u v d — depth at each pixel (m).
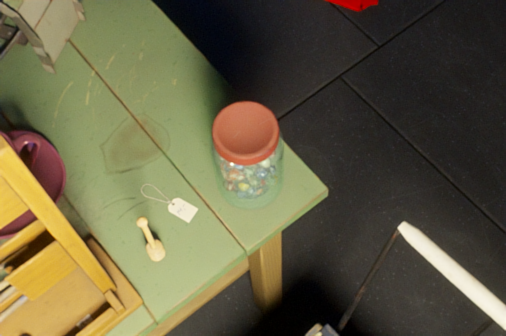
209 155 0.918
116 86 0.974
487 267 1.474
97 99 0.965
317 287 1.466
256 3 1.826
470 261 1.481
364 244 1.506
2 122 0.953
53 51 0.983
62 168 0.897
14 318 0.813
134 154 0.923
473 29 1.759
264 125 0.776
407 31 1.766
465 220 1.524
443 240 1.504
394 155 1.604
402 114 1.654
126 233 0.871
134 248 0.861
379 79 1.703
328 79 1.708
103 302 0.817
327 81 1.708
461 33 1.755
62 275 0.714
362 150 1.613
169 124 0.943
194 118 0.946
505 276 1.464
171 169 0.911
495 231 1.510
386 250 0.935
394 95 1.680
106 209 0.887
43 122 0.951
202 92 0.965
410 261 1.485
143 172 0.910
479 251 1.490
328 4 1.815
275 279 1.256
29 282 0.677
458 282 0.856
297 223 1.535
